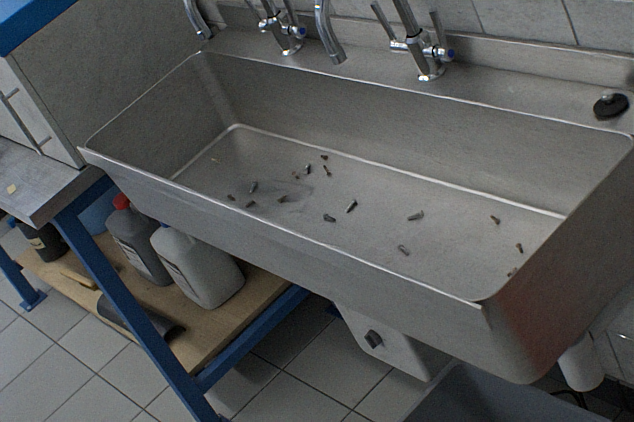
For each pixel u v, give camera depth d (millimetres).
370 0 1982
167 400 3018
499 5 1715
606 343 2180
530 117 1667
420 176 2013
